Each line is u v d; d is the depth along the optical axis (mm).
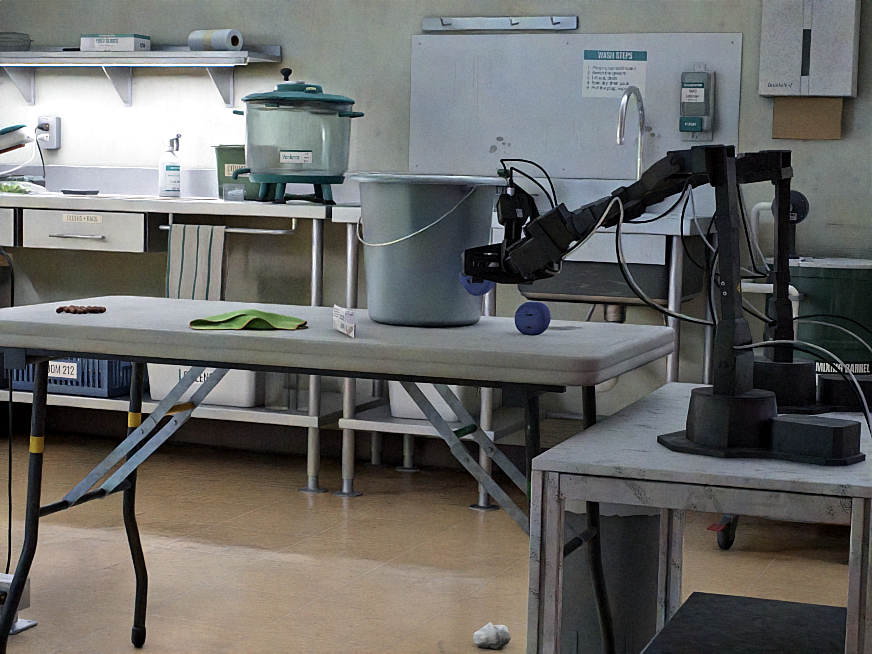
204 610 3902
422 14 5716
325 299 5930
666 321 5437
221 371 3259
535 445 2788
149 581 4158
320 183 5398
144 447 3338
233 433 6101
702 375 5383
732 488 2295
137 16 6116
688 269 5049
